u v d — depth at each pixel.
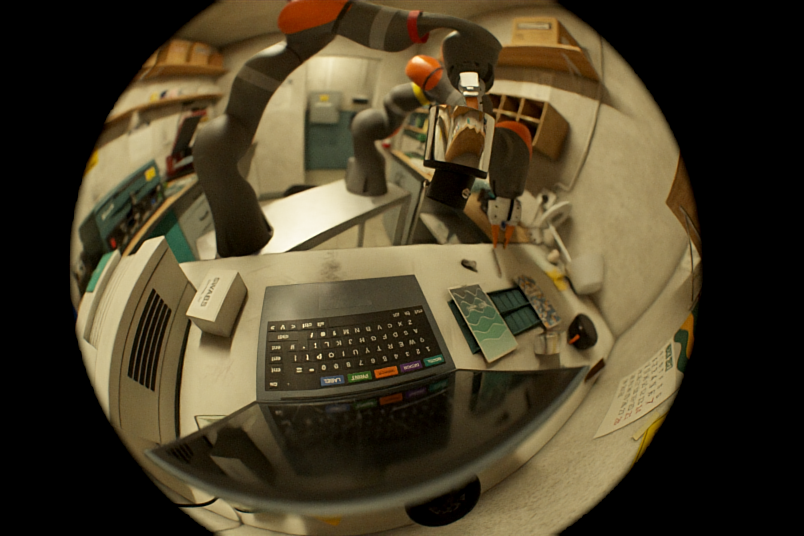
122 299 0.083
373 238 2.073
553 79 0.378
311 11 0.109
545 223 0.644
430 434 0.095
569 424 0.182
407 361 0.292
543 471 0.102
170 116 0.546
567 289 0.532
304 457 0.073
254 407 0.162
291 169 2.262
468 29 0.140
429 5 0.464
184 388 0.167
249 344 0.275
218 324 0.241
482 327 0.360
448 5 0.405
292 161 2.187
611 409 0.098
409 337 0.325
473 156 0.206
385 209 0.960
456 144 0.203
